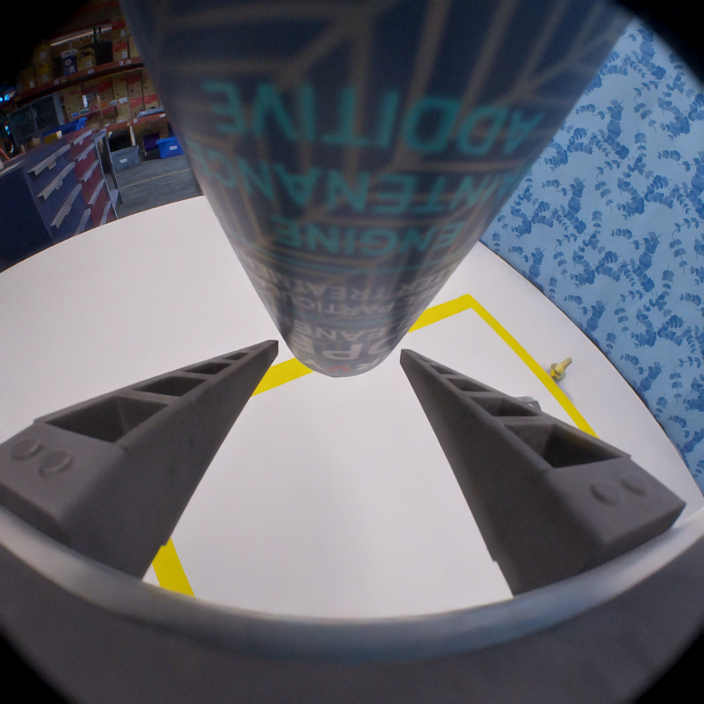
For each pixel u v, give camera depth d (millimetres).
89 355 305
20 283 365
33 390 250
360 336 58
